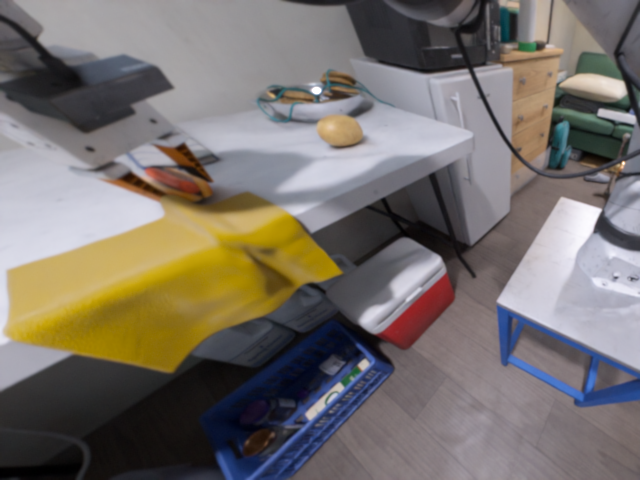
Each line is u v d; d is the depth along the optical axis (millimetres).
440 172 945
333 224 1024
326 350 843
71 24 436
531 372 759
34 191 345
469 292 1114
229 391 776
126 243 285
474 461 694
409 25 594
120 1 463
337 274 425
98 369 644
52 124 232
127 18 476
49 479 615
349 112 639
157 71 265
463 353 912
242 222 325
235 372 815
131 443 673
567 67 2342
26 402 571
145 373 727
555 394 833
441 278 873
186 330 303
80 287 241
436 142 572
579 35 2137
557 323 386
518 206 1650
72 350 229
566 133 1908
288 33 669
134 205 338
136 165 385
